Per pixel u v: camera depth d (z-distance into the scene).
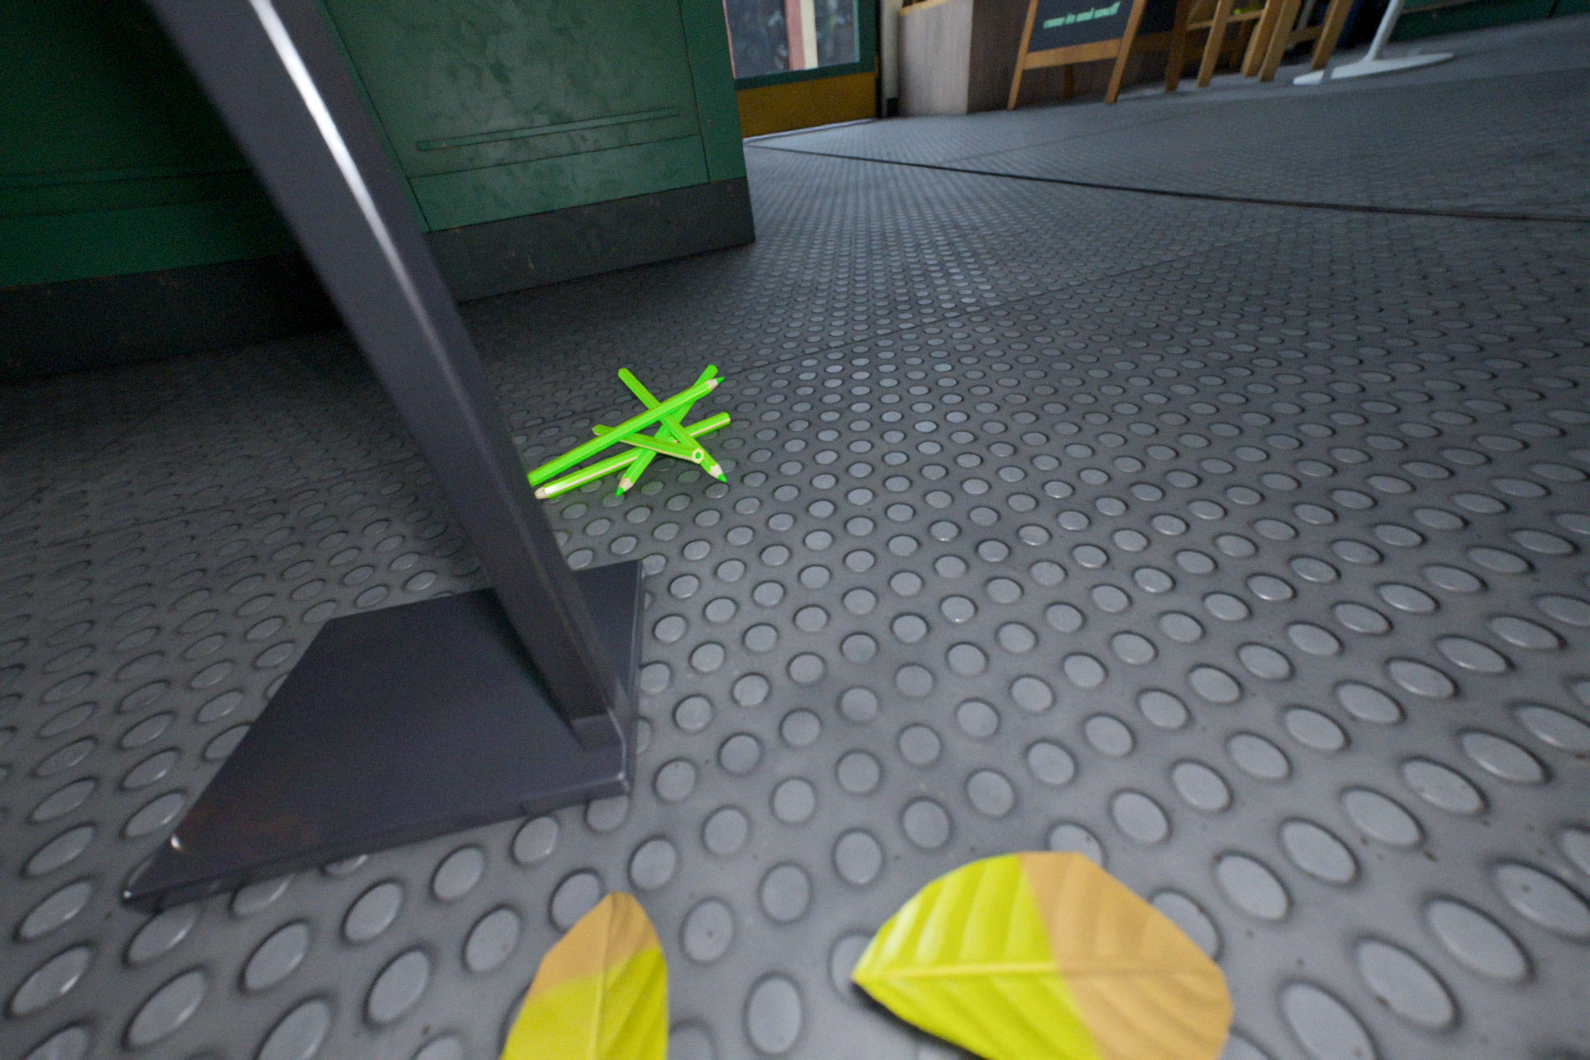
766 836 0.224
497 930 0.209
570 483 0.445
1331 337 0.509
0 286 0.800
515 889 0.219
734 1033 0.179
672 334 0.717
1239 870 0.199
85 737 0.306
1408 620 0.271
